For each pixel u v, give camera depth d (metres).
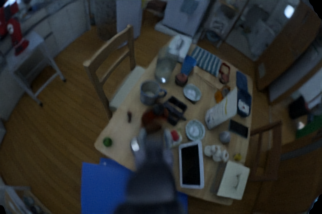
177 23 1.858
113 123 0.542
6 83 0.775
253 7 2.358
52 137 1.046
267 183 1.051
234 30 2.793
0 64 0.597
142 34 1.910
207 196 0.460
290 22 1.005
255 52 2.368
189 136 0.558
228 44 2.288
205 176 0.501
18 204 0.340
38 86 1.239
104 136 0.512
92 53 1.588
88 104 1.276
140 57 1.668
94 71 0.595
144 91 0.620
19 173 0.738
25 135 0.955
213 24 1.760
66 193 0.845
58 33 1.275
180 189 0.465
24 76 1.048
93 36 1.753
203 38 2.170
